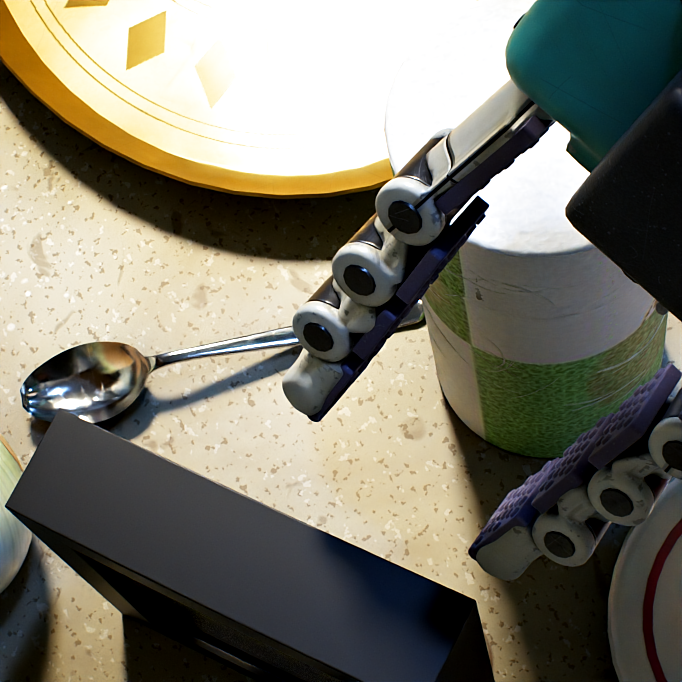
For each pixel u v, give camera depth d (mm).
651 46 263
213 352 553
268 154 588
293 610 404
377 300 358
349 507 539
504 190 399
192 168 583
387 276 352
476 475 537
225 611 406
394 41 599
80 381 566
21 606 541
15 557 510
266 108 595
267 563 410
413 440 545
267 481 546
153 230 587
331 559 408
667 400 359
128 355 561
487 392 492
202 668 525
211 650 511
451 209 331
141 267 582
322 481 544
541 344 444
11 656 535
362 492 540
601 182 259
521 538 380
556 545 374
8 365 575
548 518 371
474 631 416
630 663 489
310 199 583
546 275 401
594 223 265
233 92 600
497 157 316
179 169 578
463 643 408
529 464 536
